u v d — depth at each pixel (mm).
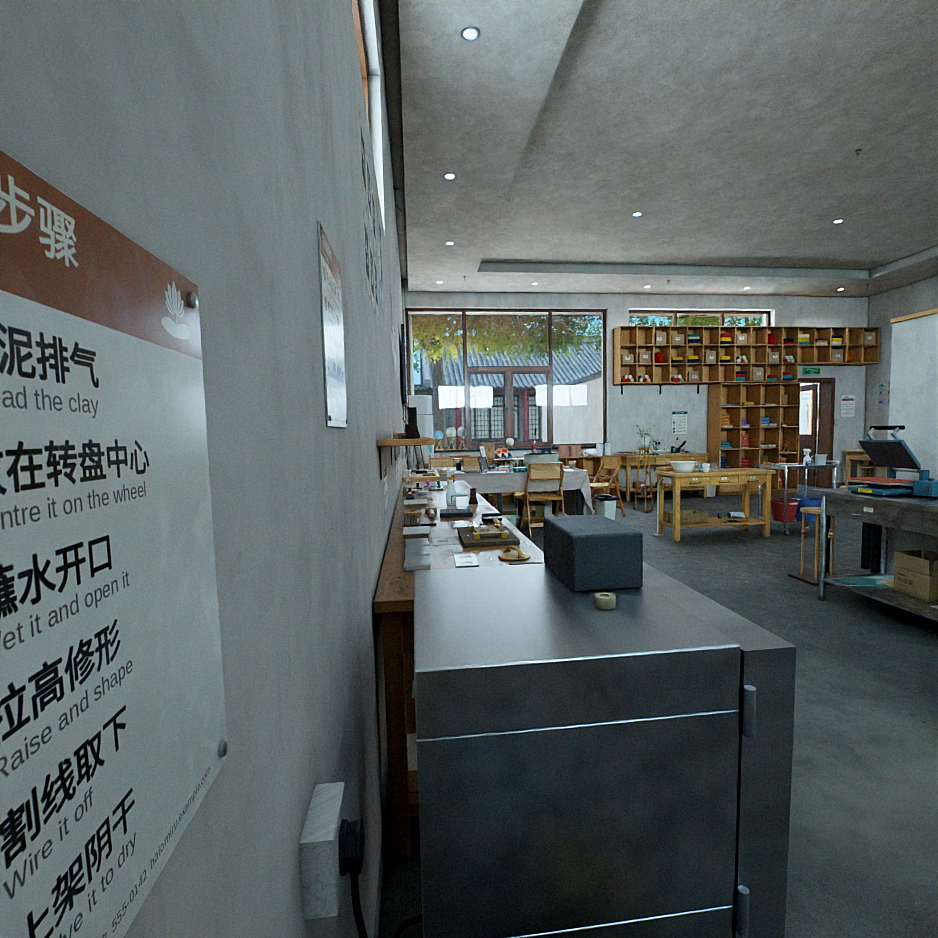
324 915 509
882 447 3166
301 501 563
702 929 722
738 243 6956
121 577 209
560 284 8241
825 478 9779
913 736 1959
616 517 7081
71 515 180
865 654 2674
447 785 659
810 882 1342
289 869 460
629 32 3198
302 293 603
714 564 4526
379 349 2050
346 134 1109
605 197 5498
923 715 2098
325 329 735
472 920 678
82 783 180
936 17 3098
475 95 3558
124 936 207
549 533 1087
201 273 309
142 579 225
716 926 724
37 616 162
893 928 1208
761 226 6375
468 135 4041
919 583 3012
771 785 716
